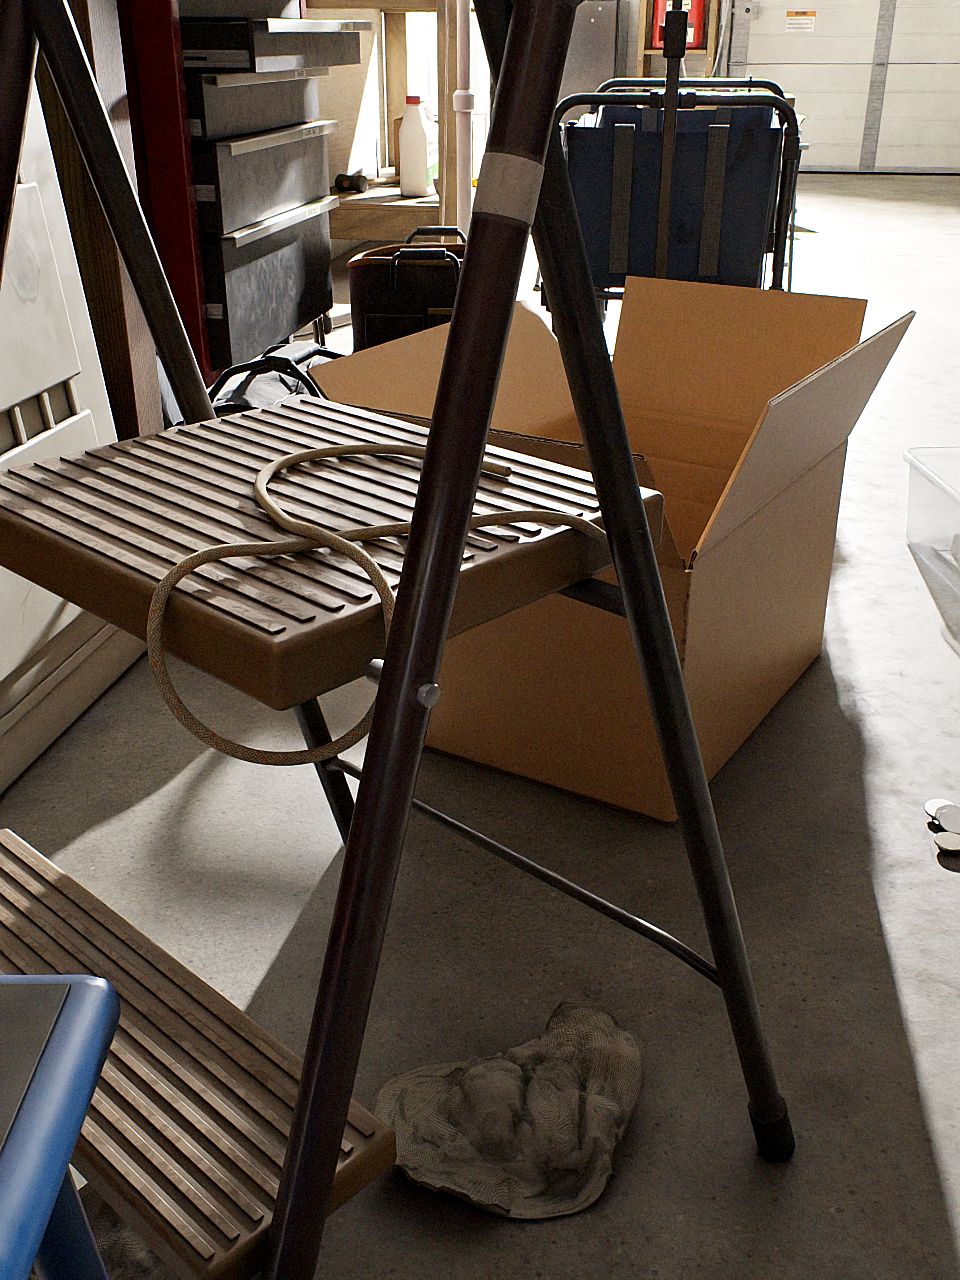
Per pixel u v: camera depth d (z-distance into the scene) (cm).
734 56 690.4
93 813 131.2
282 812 131.3
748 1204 87.7
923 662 162.5
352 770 100.0
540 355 162.4
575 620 125.0
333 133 437.9
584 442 58.0
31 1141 32.6
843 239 488.3
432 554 48.6
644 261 266.7
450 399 47.7
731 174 255.9
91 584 60.2
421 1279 82.4
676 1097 96.3
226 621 53.4
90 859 124.0
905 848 125.6
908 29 669.4
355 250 466.2
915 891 119.3
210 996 69.1
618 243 265.3
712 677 128.7
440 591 49.0
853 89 686.0
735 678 135.5
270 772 138.4
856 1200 88.0
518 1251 84.3
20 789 135.4
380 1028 103.0
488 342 47.2
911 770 138.8
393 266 285.7
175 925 114.8
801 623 153.1
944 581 186.3
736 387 158.5
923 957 110.9
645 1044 101.3
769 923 115.0
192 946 112.2
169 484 69.1
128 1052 65.3
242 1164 58.7
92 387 151.8
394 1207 87.4
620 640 123.1
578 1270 83.0
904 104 684.1
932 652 165.1
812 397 119.9
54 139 182.0
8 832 83.2
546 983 107.8
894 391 284.0
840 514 212.1
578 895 85.7
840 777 137.5
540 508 65.9
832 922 115.2
